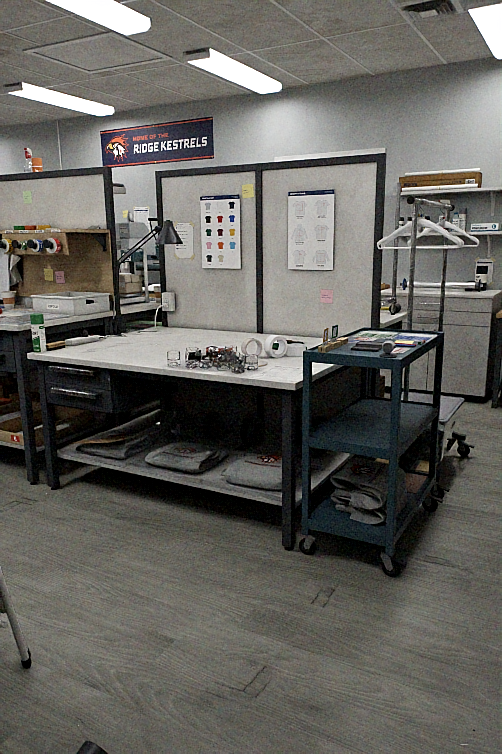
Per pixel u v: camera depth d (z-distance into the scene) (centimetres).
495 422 443.3
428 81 512.0
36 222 396.4
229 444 340.6
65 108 651.4
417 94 518.1
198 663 194.6
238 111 600.0
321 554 260.4
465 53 474.1
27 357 314.0
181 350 317.0
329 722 170.7
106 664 194.8
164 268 397.8
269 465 286.1
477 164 506.7
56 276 394.3
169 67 500.5
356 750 161.5
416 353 239.3
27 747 163.9
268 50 458.5
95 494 324.7
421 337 273.8
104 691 183.3
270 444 339.8
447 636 206.6
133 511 303.7
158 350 317.7
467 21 404.7
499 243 510.7
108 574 246.8
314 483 285.0
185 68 503.7
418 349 241.6
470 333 482.5
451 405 342.3
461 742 163.9
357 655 197.5
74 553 263.7
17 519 296.8
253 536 276.7
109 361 289.9
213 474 297.2
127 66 491.7
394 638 205.7
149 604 226.2
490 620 215.1
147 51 456.2
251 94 589.9
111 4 360.4
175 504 311.1
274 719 171.9
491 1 358.3
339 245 338.0
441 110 511.6
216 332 377.7
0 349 327.3
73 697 181.1
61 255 388.6
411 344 252.2
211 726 169.7
